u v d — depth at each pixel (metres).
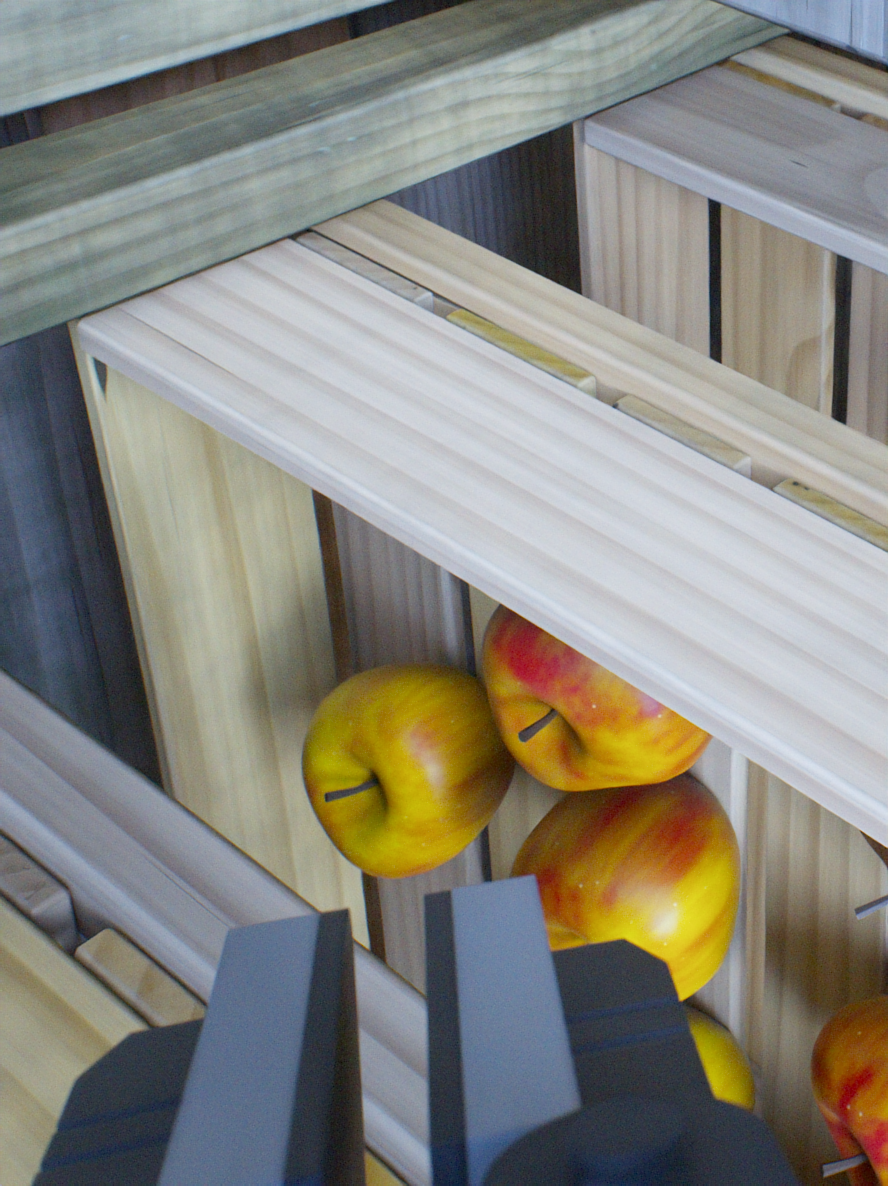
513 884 0.118
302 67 0.599
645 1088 0.099
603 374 0.532
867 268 0.711
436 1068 0.094
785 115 0.681
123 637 0.746
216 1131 0.090
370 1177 0.324
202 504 0.603
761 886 0.928
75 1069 0.339
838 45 0.443
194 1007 0.351
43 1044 0.343
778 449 0.497
